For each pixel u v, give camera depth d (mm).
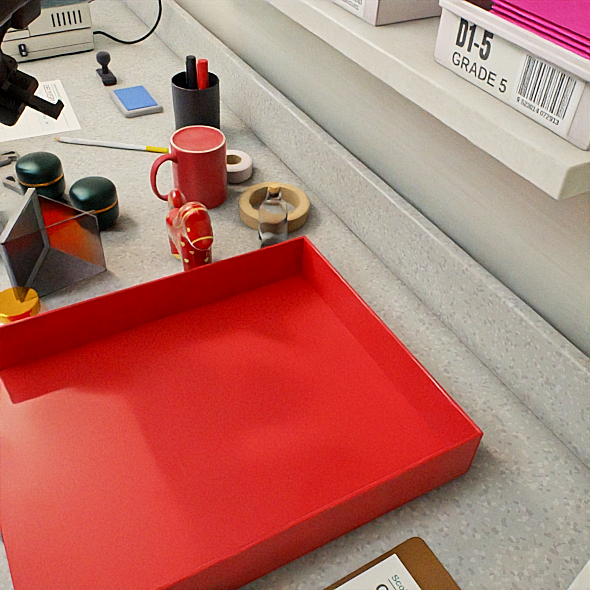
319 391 710
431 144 790
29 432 656
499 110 398
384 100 849
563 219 643
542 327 661
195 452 646
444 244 759
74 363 727
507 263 732
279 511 601
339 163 914
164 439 656
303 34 982
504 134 383
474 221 761
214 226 937
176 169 933
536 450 668
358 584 552
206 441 656
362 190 880
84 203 877
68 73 1305
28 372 714
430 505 616
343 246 913
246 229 934
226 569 516
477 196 744
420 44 475
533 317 671
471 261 737
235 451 648
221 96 1233
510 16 408
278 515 598
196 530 584
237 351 750
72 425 664
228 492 614
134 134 1129
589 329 654
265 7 1064
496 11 421
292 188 976
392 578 557
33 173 904
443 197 799
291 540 542
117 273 851
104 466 630
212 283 790
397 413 692
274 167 1065
